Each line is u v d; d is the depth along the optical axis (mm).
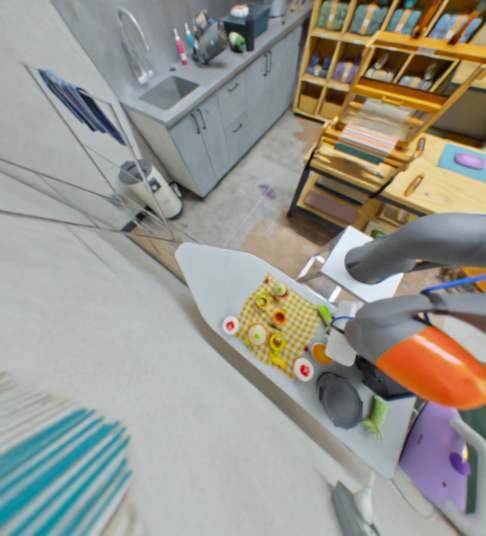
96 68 976
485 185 851
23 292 327
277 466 353
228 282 616
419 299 252
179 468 238
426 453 393
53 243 578
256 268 630
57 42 826
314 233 1623
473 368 200
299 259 1531
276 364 500
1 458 140
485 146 1516
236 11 1218
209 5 1268
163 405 308
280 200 1803
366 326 288
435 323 1264
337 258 815
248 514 242
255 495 272
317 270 876
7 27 710
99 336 352
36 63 810
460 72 1228
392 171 866
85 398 239
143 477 205
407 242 474
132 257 1100
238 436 357
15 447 150
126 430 237
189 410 335
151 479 208
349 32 1548
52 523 130
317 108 2091
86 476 162
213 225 1736
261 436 402
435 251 426
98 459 177
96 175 1258
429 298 245
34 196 900
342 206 1441
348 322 383
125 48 1025
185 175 1537
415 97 772
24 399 183
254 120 1786
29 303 315
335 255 822
